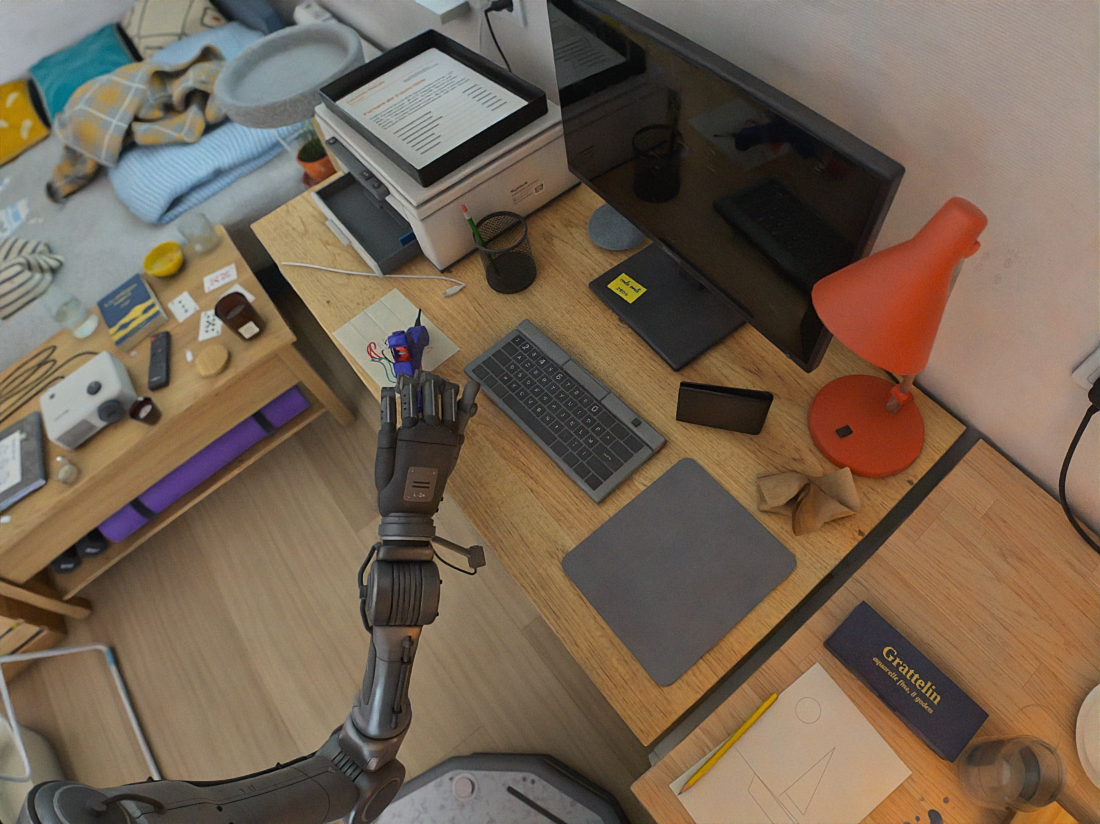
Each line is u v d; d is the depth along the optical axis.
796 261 0.613
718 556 0.713
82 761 1.326
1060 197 0.505
